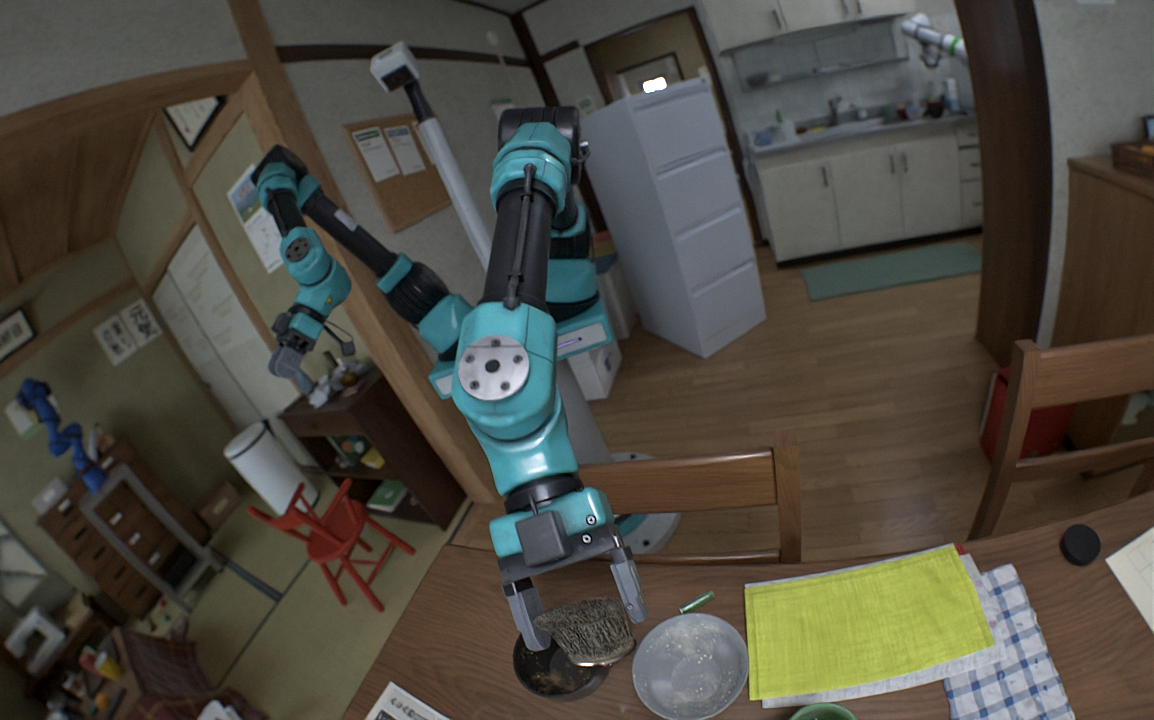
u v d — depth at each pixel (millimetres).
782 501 457
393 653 494
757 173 2359
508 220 367
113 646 928
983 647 219
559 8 2507
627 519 1302
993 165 943
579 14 2500
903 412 1269
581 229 892
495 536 312
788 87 2363
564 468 329
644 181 1753
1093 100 449
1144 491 271
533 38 2689
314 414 1479
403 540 1718
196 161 1348
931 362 1385
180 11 665
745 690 322
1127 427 582
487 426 293
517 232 357
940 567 314
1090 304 604
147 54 611
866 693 257
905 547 885
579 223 890
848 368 1594
